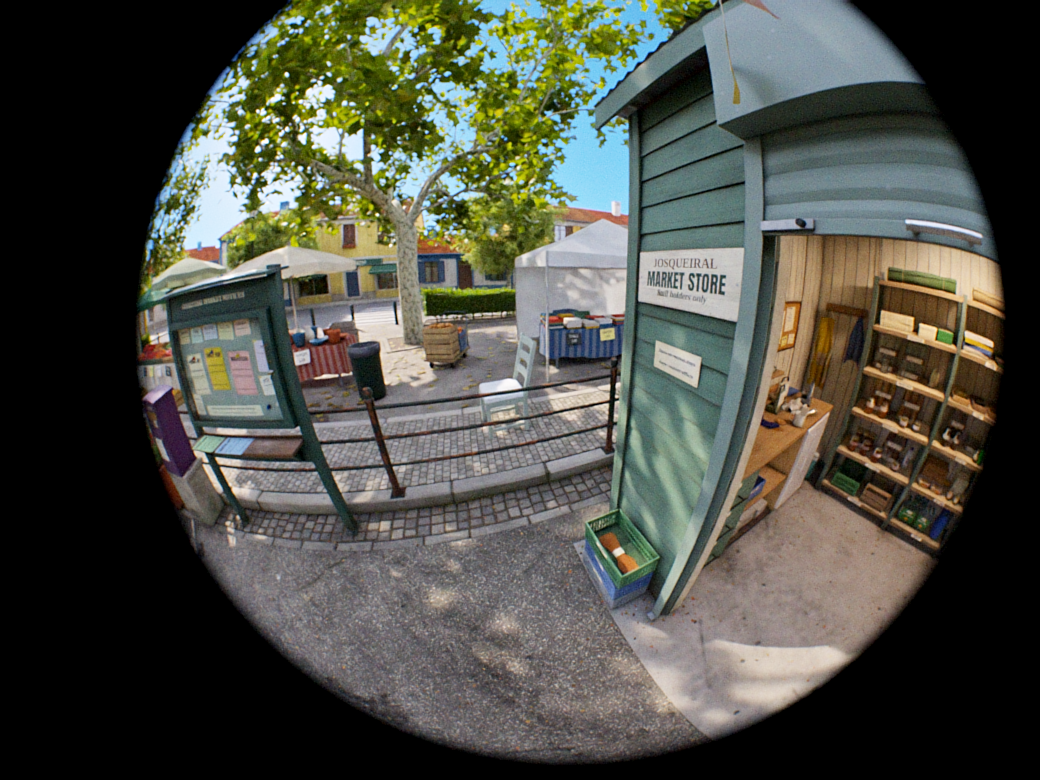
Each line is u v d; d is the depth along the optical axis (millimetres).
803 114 374
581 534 1708
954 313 837
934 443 824
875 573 725
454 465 2225
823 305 2080
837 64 211
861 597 623
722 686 518
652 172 1060
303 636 448
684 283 957
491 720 409
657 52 688
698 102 764
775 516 1637
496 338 7054
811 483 1880
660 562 1161
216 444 823
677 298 998
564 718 470
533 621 1062
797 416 1461
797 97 327
